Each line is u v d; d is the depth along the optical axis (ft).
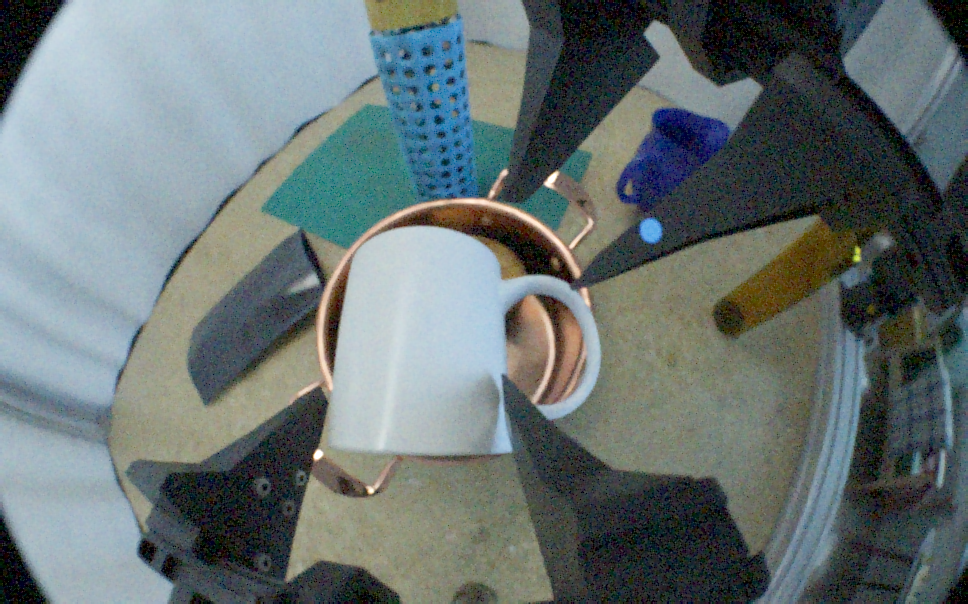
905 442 1.359
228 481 0.191
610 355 0.938
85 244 0.524
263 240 1.153
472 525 0.757
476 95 1.504
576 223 1.129
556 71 0.220
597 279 0.264
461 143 0.840
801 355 0.903
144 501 0.650
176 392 0.880
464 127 0.797
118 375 1.092
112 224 0.672
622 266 0.238
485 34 1.838
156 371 0.912
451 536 0.743
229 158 1.155
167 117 0.698
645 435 0.840
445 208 0.790
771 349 0.921
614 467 0.809
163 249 1.049
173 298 1.062
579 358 0.632
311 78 1.298
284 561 0.225
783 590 0.450
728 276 1.042
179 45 0.503
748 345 0.932
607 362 0.930
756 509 0.701
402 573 0.691
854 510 2.043
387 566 0.698
